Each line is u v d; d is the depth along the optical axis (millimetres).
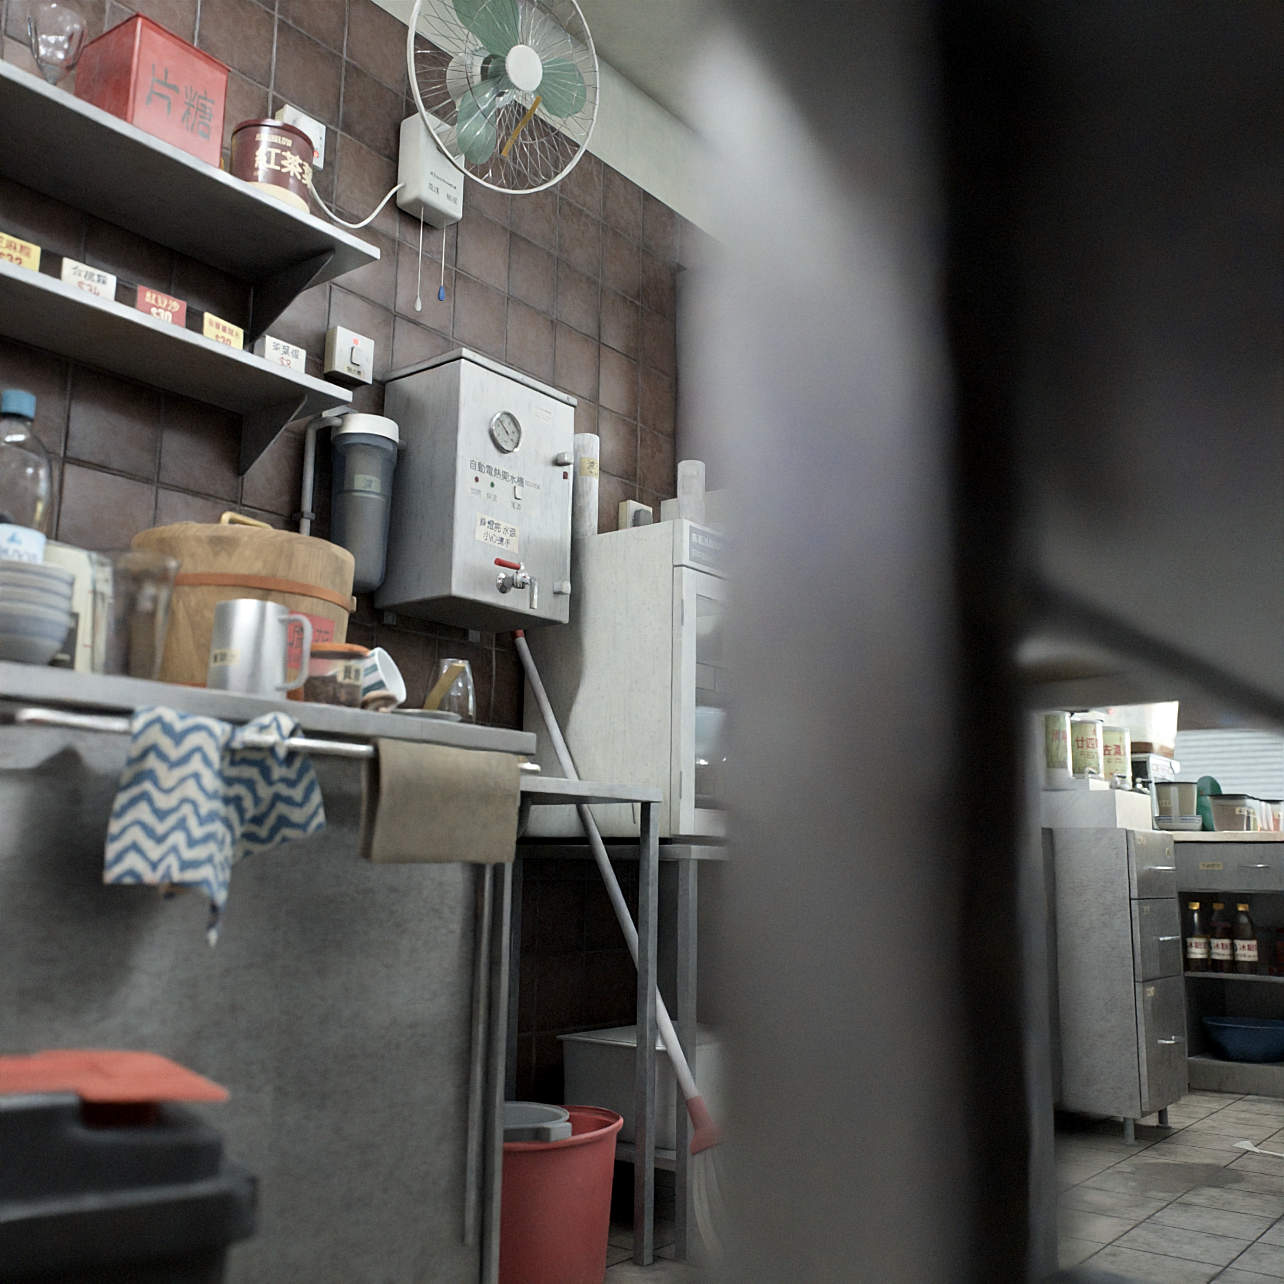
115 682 1277
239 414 2166
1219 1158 3013
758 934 155
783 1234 147
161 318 1876
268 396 2079
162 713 1247
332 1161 1492
